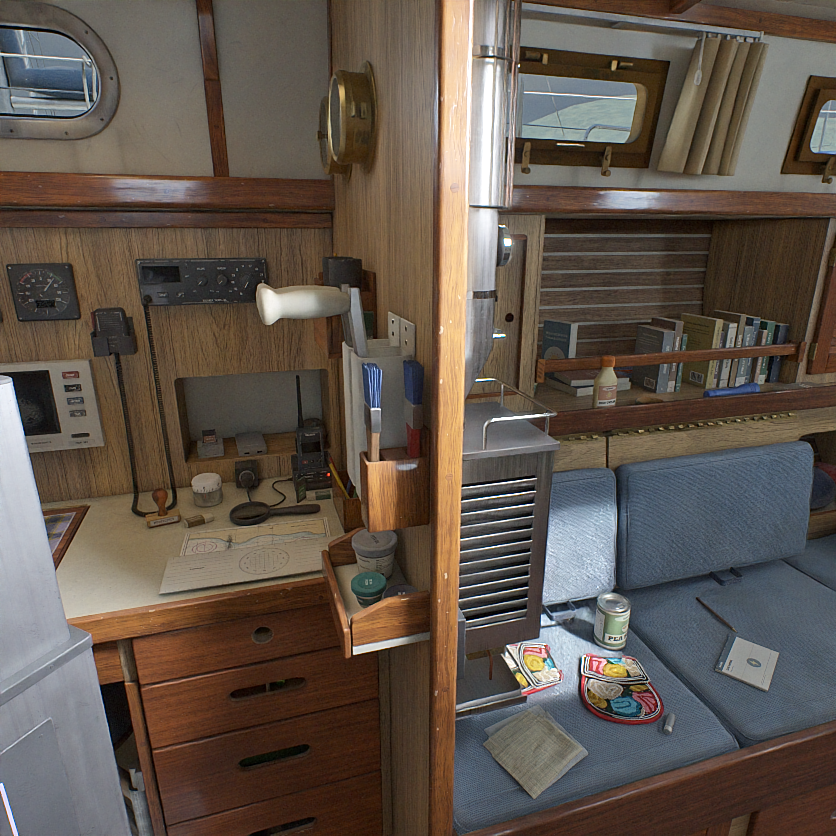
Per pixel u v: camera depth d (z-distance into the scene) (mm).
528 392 1561
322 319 953
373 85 813
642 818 1039
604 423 1496
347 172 1043
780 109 1458
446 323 629
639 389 1798
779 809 1189
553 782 1047
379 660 1089
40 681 648
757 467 1563
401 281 776
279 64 1110
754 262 1940
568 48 1248
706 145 1346
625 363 1625
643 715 1179
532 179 1354
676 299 2147
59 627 675
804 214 1594
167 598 952
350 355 791
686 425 1641
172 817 1038
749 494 1570
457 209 595
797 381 1834
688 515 1521
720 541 1568
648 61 1303
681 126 1319
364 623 753
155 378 1221
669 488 1491
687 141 1327
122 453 1300
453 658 775
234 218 1215
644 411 1522
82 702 700
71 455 1270
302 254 1285
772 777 1124
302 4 1078
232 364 1312
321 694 1053
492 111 777
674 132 1334
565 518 1412
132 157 1108
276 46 1096
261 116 1139
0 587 608
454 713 807
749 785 1109
